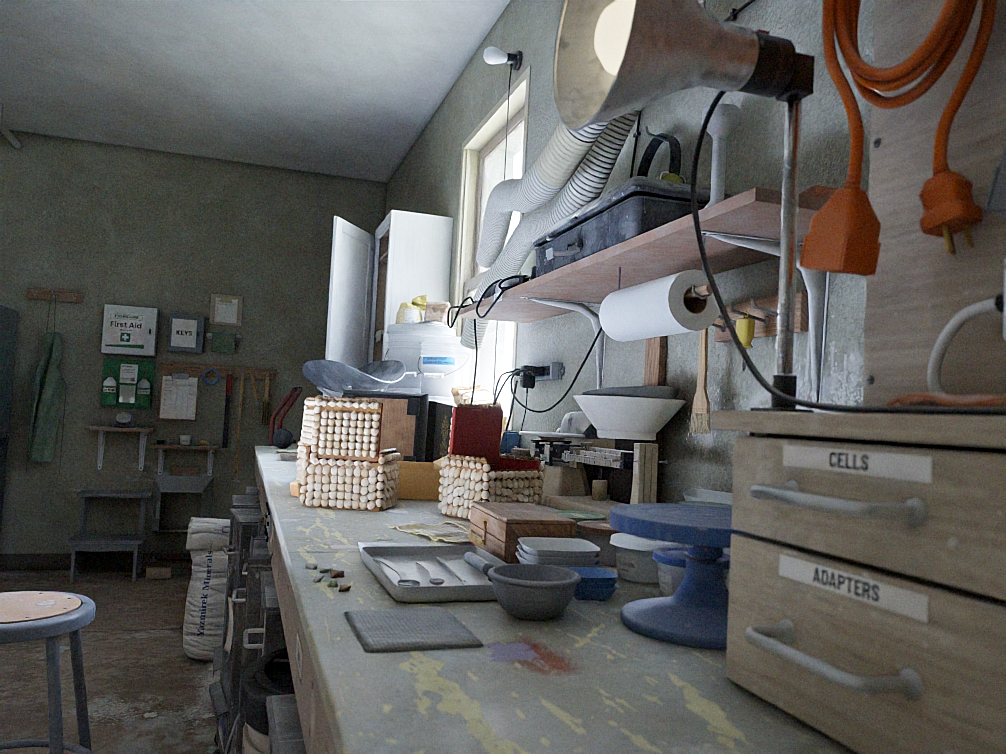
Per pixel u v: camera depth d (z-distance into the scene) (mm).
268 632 1293
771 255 1365
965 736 388
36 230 4899
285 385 5341
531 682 558
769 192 1047
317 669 593
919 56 519
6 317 4605
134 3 3213
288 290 5363
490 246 2477
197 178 5201
